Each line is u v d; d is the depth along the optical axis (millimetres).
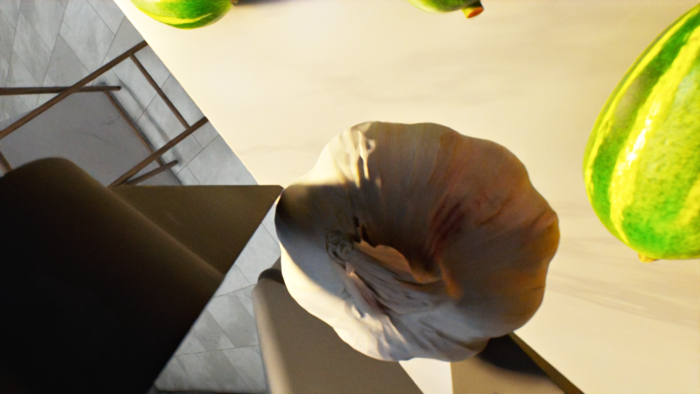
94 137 1633
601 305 158
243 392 2214
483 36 144
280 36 196
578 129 139
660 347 153
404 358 75
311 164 217
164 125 1646
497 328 65
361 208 69
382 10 161
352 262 60
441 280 60
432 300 61
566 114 139
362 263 59
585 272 156
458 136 71
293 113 211
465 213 63
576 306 164
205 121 1389
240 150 248
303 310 599
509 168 69
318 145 209
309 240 77
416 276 61
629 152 109
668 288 143
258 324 613
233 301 1880
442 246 63
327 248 66
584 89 134
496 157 70
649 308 149
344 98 188
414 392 459
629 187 110
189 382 2655
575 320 166
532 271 65
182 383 2744
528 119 146
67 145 1557
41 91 1264
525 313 65
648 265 144
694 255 111
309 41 187
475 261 62
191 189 63
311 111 203
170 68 257
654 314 149
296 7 184
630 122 109
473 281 62
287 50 197
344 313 72
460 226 63
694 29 100
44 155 1491
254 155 242
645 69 107
